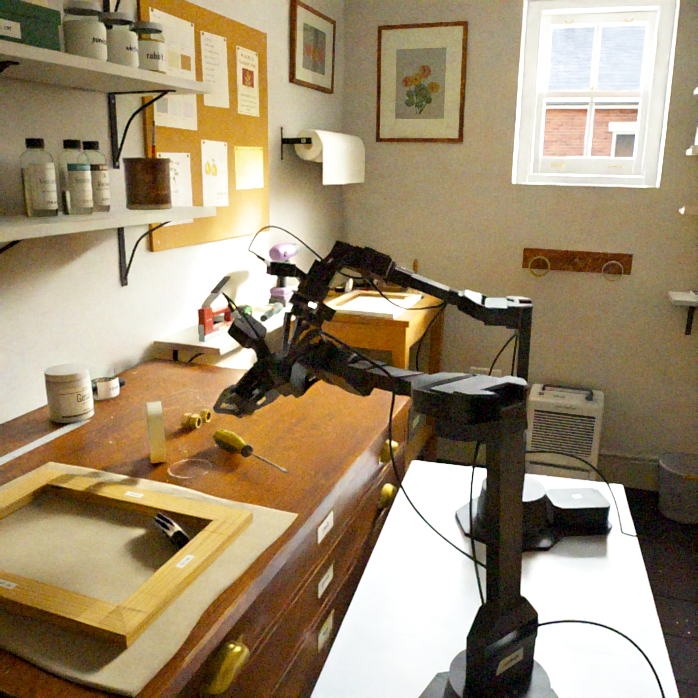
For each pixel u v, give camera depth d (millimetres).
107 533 964
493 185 2939
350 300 2780
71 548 923
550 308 2987
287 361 1004
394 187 3094
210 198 2071
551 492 1326
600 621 1023
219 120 2075
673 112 2625
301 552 1045
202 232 2053
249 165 2284
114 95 1624
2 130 1330
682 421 2909
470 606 1059
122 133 1676
